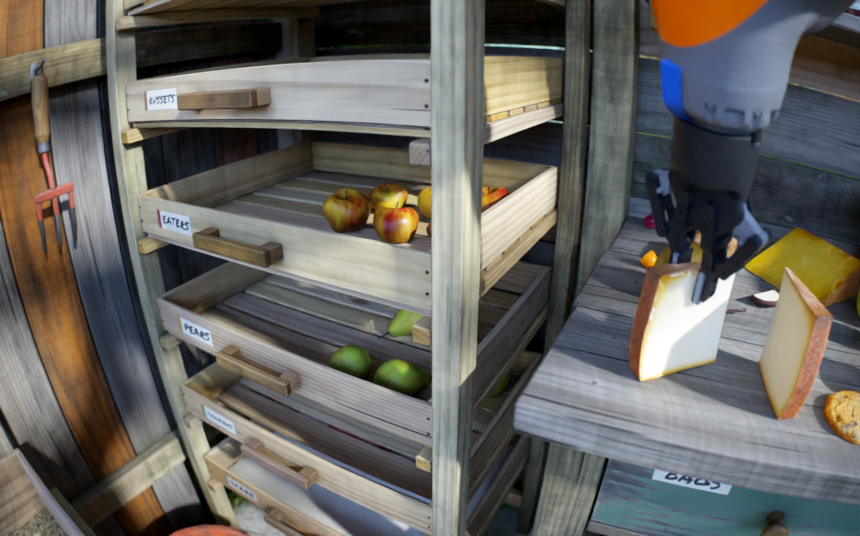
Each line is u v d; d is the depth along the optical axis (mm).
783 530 366
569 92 822
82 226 809
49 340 769
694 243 593
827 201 752
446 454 600
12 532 567
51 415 778
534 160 1027
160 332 877
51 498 534
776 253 700
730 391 441
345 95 512
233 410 1212
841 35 504
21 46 598
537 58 704
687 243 438
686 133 348
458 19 412
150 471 983
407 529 932
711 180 348
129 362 953
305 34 1054
